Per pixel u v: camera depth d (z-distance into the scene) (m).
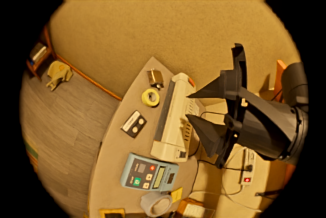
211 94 0.080
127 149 0.196
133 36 0.272
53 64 0.290
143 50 0.332
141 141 0.228
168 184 0.190
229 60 0.251
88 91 0.685
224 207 0.131
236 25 0.123
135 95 0.248
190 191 0.305
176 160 0.205
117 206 0.106
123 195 0.136
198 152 0.407
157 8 0.157
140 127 0.237
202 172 0.351
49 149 0.225
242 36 0.143
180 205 0.229
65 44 0.250
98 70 0.520
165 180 0.188
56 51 0.282
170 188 0.189
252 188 0.106
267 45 0.097
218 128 0.104
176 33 0.235
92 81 0.677
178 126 0.241
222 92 0.066
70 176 0.298
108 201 0.100
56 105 0.395
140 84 0.267
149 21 0.207
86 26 0.188
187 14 0.161
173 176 0.209
